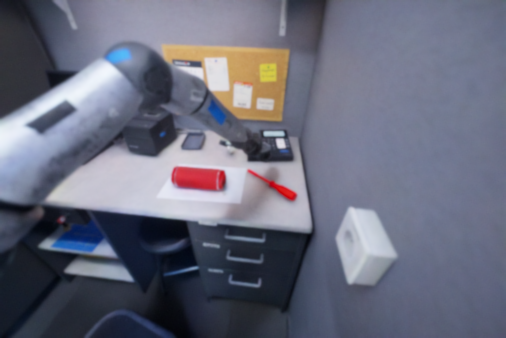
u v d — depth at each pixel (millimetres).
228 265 825
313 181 729
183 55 944
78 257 1173
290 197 677
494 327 141
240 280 889
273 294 932
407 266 229
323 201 582
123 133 870
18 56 865
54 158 211
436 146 203
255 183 769
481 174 158
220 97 1040
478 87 166
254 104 1042
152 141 869
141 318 823
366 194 336
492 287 144
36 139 200
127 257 940
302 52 894
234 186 751
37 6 907
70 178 766
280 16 829
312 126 832
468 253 163
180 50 933
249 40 891
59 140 211
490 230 148
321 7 798
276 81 965
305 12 813
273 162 892
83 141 228
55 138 209
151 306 1068
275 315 1049
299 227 608
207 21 867
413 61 248
